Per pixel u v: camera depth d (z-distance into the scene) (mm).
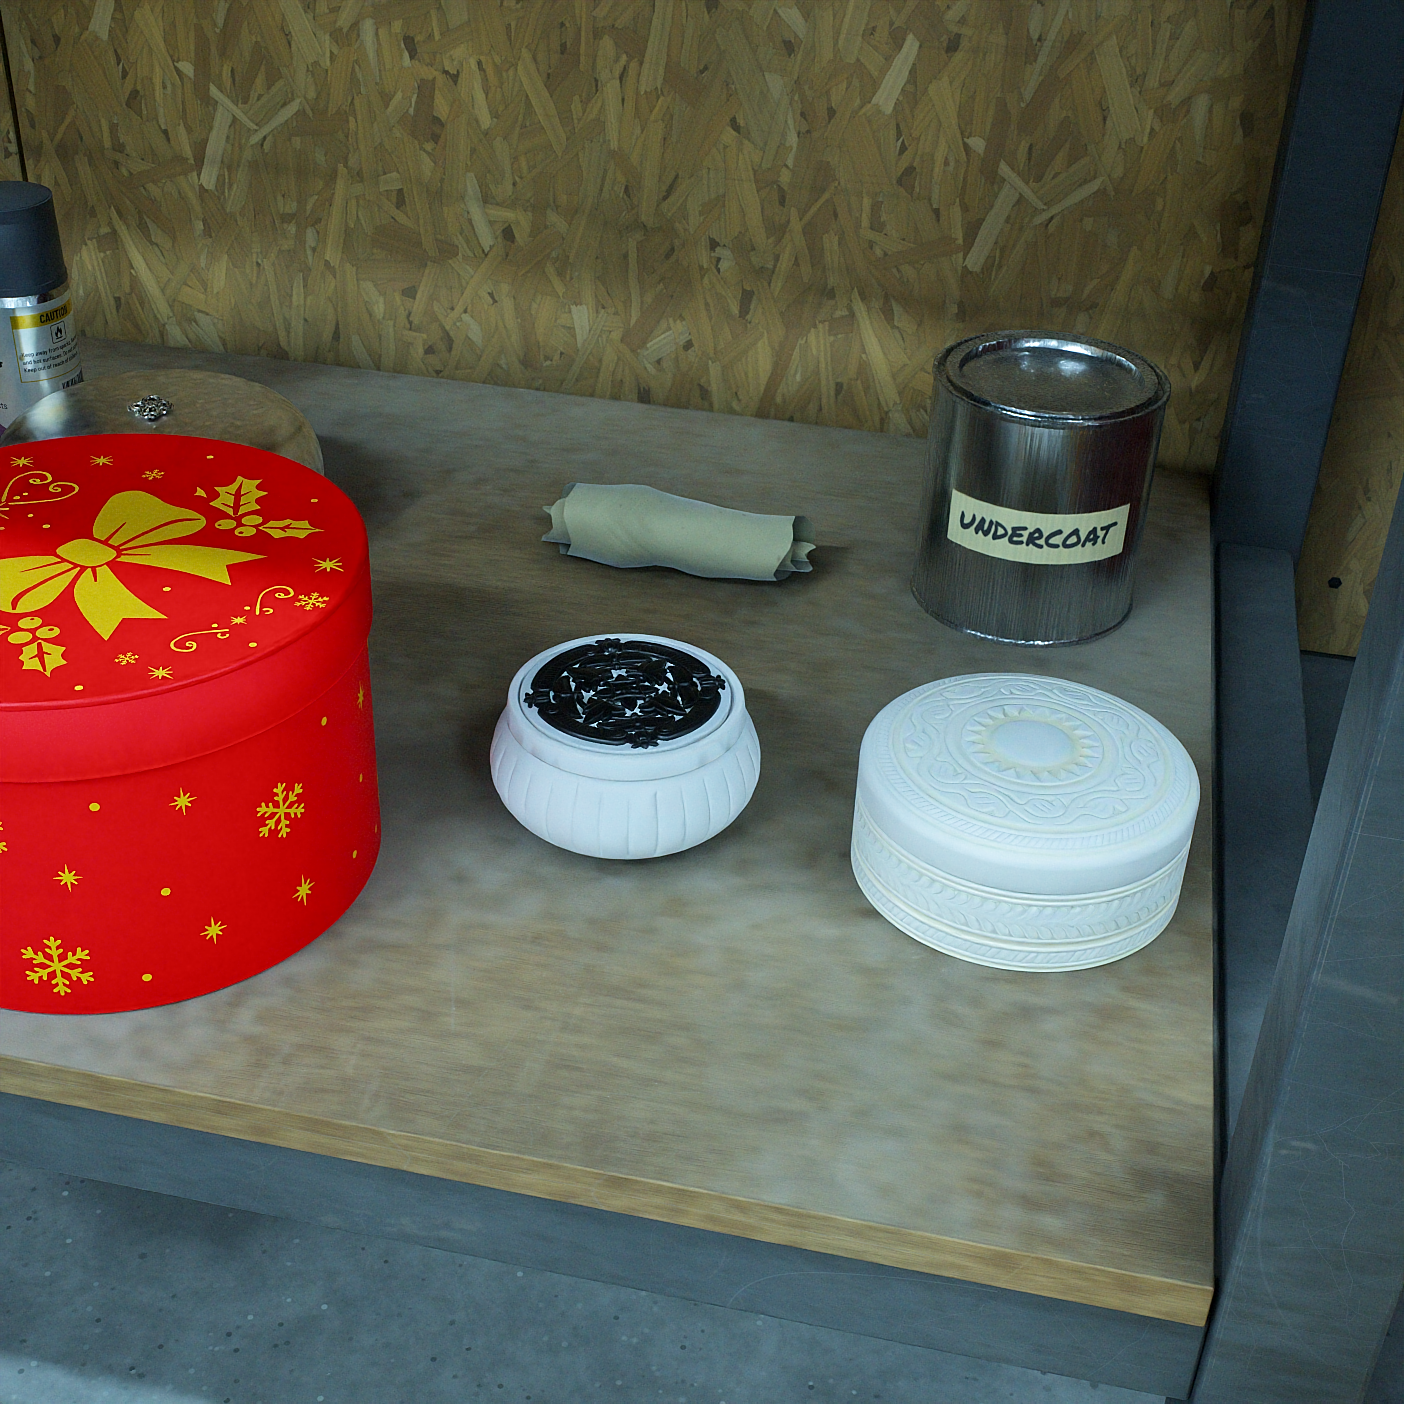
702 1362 854
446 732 828
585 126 1075
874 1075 659
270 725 642
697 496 1025
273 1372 842
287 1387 836
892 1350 863
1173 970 710
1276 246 951
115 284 1195
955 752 722
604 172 1087
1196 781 725
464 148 1098
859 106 1036
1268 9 965
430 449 1064
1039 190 1038
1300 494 1017
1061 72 1003
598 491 941
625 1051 665
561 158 1088
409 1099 642
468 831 768
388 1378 841
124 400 937
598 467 1051
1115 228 1040
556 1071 655
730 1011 684
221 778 640
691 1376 847
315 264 1157
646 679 766
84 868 636
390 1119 634
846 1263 619
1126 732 739
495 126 1087
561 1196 628
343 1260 896
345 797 700
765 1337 866
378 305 1163
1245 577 1006
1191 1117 647
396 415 1100
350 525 703
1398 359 1044
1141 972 709
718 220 1087
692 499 1022
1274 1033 557
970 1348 627
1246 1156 575
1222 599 986
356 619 675
